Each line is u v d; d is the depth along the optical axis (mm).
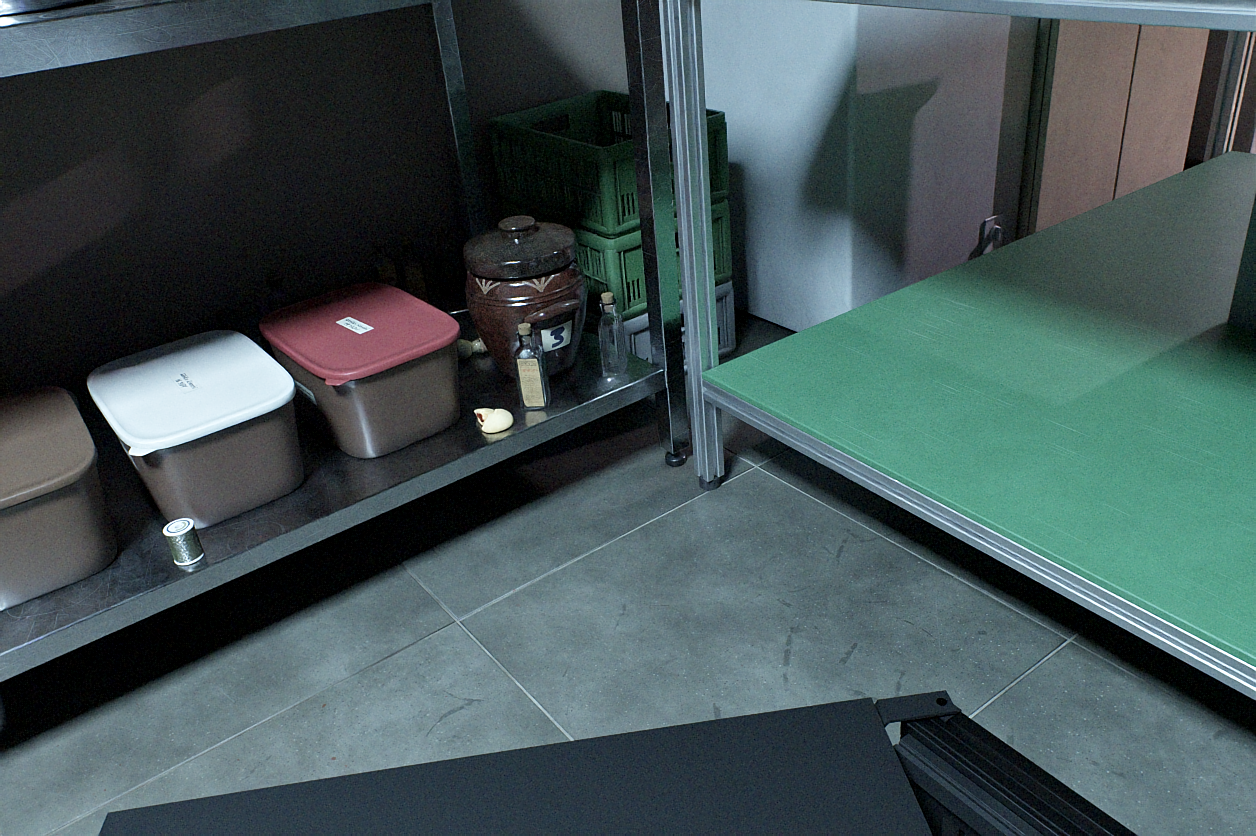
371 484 1491
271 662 1477
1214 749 1198
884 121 1948
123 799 1284
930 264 2189
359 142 2005
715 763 543
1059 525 1210
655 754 552
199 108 1815
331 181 1999
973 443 1381
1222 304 1671
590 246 1941
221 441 1380
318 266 2042
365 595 1591
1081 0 927
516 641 1466
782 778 530
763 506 1698
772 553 1587
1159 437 1353
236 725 1375
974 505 1259
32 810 1284
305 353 1529
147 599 1319
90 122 1724
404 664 1446
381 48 1968
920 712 562
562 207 1980
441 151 2114
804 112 1983
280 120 1903
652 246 1626
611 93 2203
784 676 1357
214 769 1311
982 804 522
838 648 1394
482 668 1424
